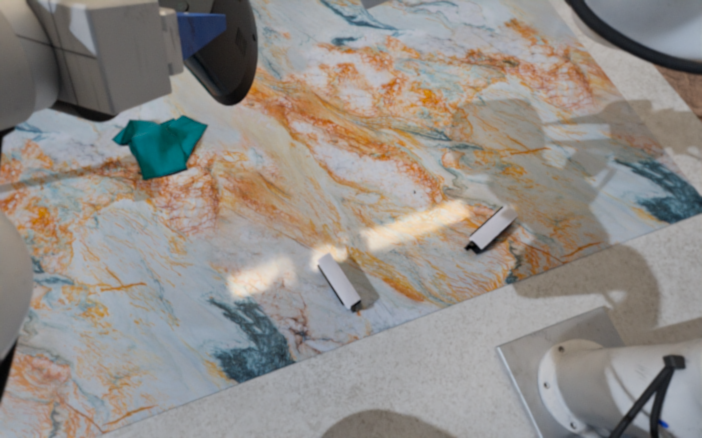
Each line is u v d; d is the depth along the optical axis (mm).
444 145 695
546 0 820
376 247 628
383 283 606
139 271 624
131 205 668
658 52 198
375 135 707
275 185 675
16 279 117
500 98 730
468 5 821
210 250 634
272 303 599
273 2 841
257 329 585
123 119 737
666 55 197
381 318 586
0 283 112
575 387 471
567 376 491
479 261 614
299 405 548
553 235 627
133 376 565
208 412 548
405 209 651
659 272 603
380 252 624
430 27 801
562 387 499
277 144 706
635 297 590
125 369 569
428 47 781
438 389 550
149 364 571
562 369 509
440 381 554
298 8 832
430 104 729
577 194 652
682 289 592
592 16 204
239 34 332
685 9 189
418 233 635
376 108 729
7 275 114
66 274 626
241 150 703
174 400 552
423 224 640
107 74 185
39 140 724
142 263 629
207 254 632
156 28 204
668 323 574
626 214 637
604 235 624
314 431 535
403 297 597
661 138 691
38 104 195
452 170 676
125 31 187
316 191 668
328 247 630
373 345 575
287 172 684
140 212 663
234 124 725
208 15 264
